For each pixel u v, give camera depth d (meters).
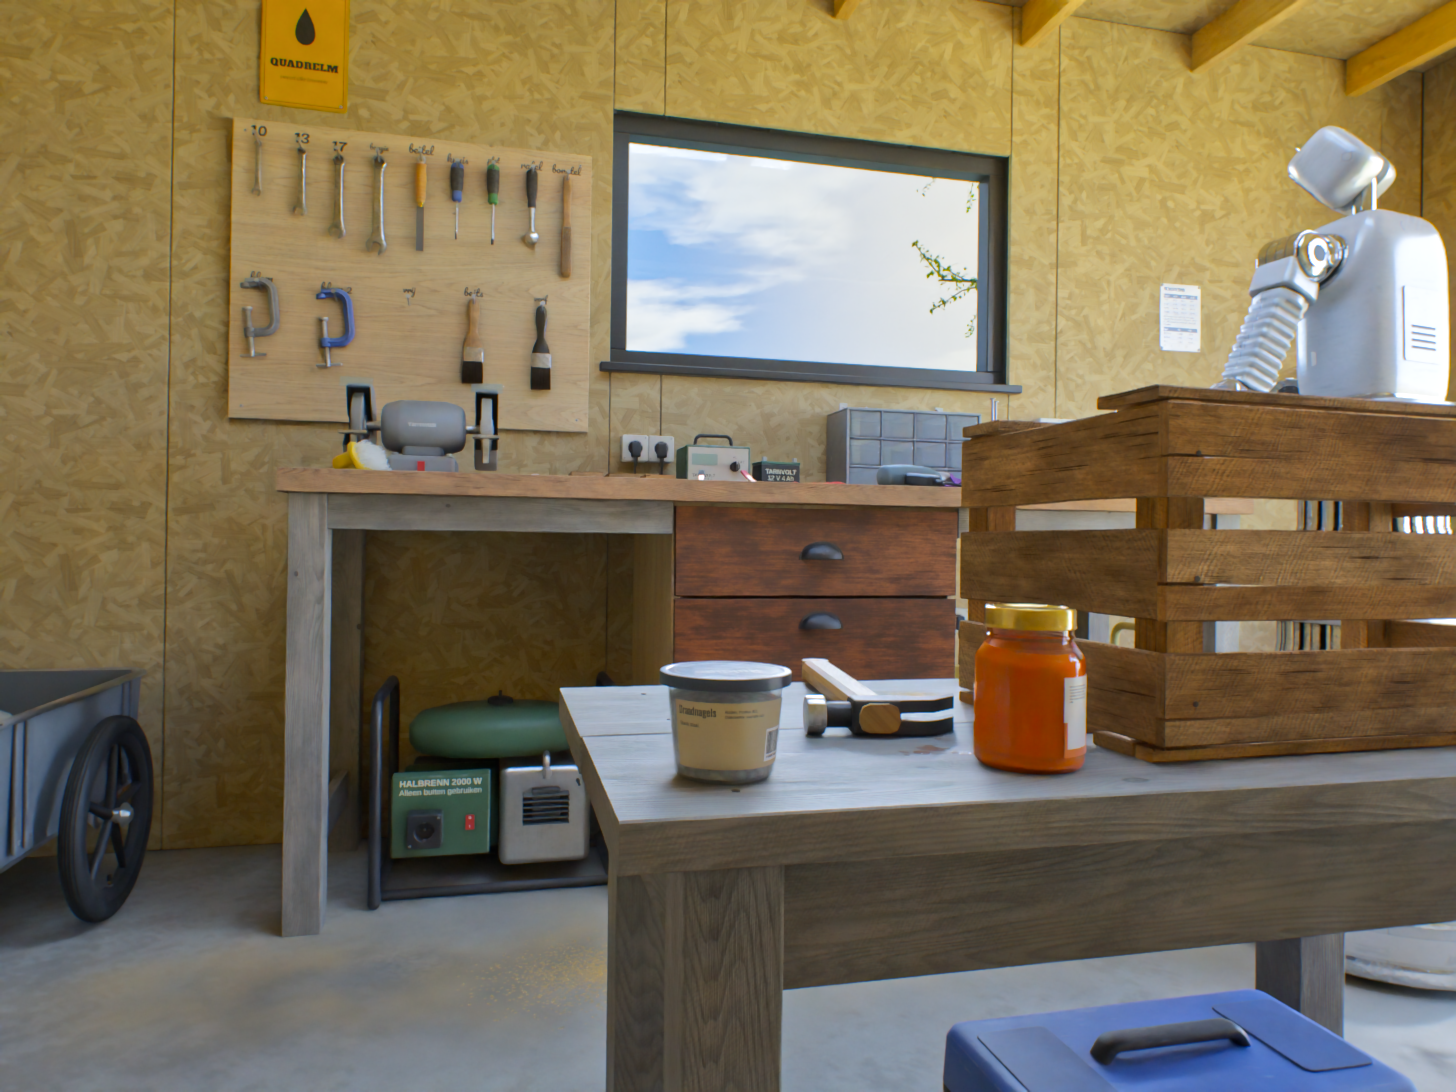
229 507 2.309
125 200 2.257
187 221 2.288
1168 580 0.625
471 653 2.444
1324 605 0.660
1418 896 0.677
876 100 2.708
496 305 2.437
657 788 0.556
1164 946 0.627
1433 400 1.717
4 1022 1.461
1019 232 2.815
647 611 2.292
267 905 1.939
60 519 2.224
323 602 1.801
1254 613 0.644
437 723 2.031
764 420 2.628
